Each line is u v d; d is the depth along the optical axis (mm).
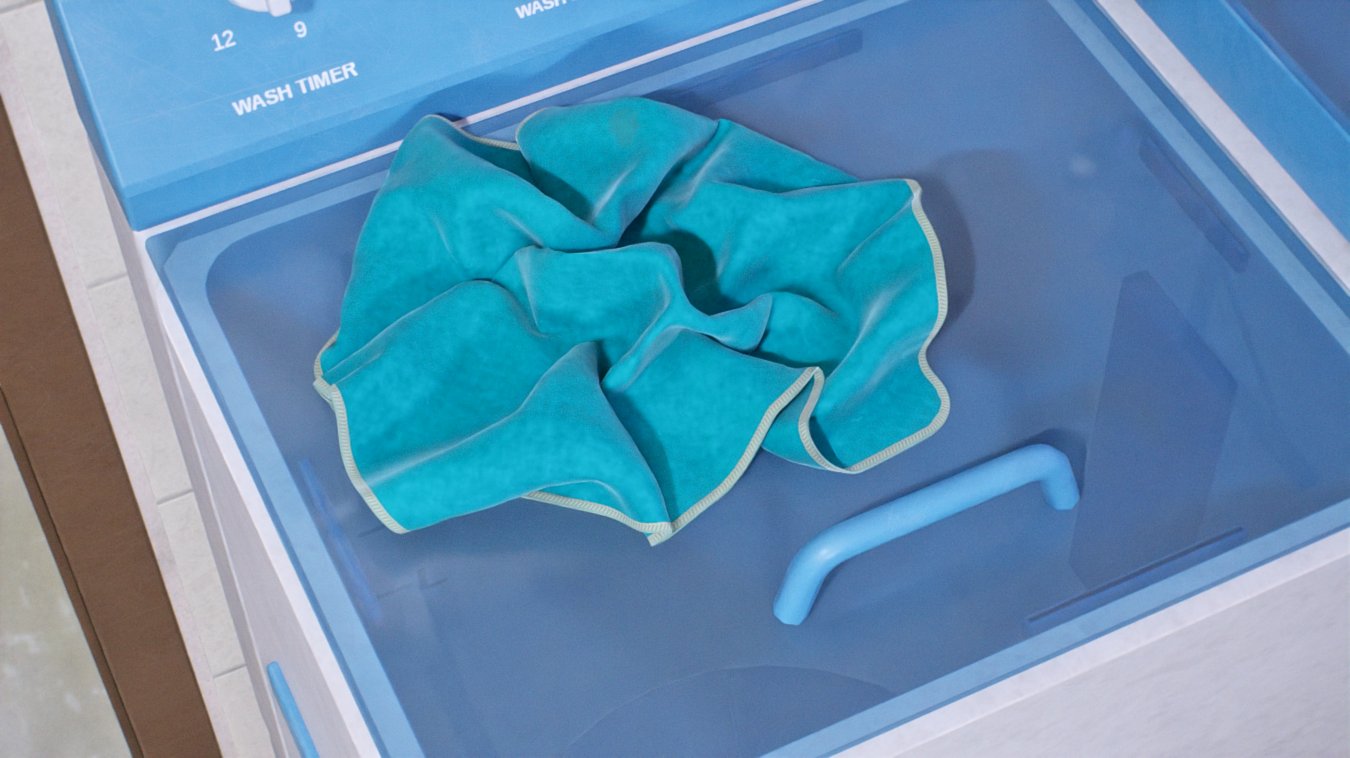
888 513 889
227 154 1042
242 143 1044
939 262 961
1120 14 1119
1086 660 902
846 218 1007
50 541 1542
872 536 886
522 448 919
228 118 1038
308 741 1088
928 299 955
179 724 1636
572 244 981
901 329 953
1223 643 940
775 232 995
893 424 961
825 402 949
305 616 921
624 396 966
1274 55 1026
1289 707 1019
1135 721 956
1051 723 921
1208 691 967
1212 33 1065
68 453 1389
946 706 891
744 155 1036
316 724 1030
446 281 1010
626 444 924
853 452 953
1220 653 945
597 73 1104
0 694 1837
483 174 996
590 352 967
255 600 1103
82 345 1331
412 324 975
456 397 972
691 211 1011
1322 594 948
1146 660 919
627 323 985
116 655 1548
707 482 944
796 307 985
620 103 1028
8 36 1151
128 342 1340
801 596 894
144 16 1010
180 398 1142
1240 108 1066
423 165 1023
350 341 982
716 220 1005
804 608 899
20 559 1914
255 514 952
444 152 1019
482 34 1069
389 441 959
